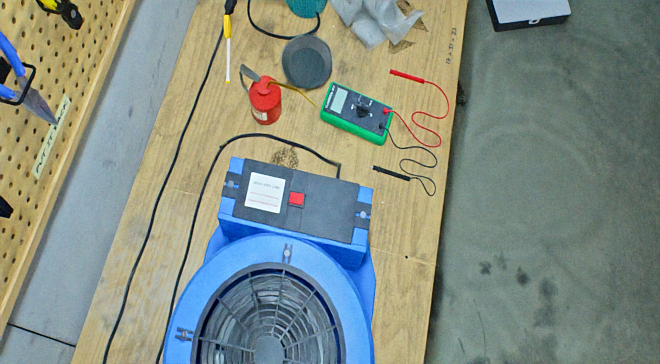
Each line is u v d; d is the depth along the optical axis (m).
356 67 1.314
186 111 1.252
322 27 1.352
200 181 1.192
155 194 1.177
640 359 1.975
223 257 0.940
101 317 1.080
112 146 1.051
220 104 1.262
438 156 1.237
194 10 1.355
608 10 2.544
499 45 2.447
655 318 2.031
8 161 0.704
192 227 1.146
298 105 1.270
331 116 1.224
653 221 2.171
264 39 1.332
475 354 1.958
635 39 2.490
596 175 2.234
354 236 0.963
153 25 1.133
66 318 1.000
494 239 2.117
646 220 2.171
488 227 2.134
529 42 2.460
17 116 0.704
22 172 0.739
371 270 1.107
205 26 1.339
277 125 1.249
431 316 2.000
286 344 0.888
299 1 1.302
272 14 1.360
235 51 1.316
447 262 2.076
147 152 1.212
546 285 2.059
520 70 2.404
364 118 1.221
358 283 1.096
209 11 1.356
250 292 0.916
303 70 1.300
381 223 1.174
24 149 0.733
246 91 1.278
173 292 1.096
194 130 1.236
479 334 1.984
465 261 2.080
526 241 2.119
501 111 2.324
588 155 2.265
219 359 0.876
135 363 1.052
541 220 2.153
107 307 1.088
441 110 1.280
